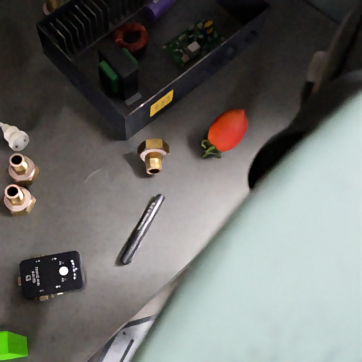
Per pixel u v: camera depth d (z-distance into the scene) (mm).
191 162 711
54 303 643
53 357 617
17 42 813
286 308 103
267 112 734
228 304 104
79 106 760
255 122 729
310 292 104
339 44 213
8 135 715
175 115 743
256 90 750
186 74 694
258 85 753
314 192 113
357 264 106
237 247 109
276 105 738
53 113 758
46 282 627
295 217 111
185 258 656
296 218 111
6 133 716
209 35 775
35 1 843
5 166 727
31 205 688
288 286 105
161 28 802
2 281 659
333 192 113
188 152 717
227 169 703
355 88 183
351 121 119
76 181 711
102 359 1175
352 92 183
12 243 679
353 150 116
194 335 102
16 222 691
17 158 687
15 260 669
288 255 108
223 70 768
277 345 101
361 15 206
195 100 751
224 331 102
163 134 732
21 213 685
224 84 758
